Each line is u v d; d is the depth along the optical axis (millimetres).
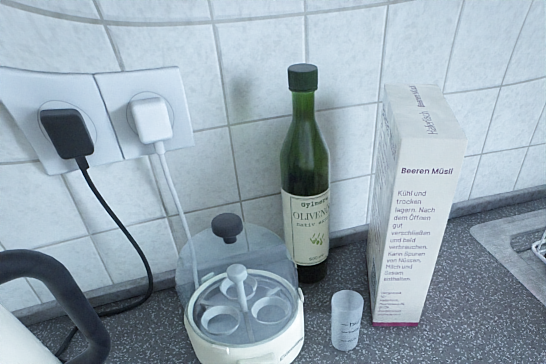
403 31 473
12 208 458
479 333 547
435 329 552
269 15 416
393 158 400
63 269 355
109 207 475
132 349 531
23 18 371
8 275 327
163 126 426
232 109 470
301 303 499
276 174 551
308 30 437
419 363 516
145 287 586
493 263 637
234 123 483
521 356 522
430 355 524
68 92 396
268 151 524
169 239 563
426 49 497
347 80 492
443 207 416
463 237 679
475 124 604
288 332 467
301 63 422
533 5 517
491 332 548
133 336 545
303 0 418
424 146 367
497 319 563
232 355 452
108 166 464
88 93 401
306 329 552
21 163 431
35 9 370
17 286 527
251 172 536
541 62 571
